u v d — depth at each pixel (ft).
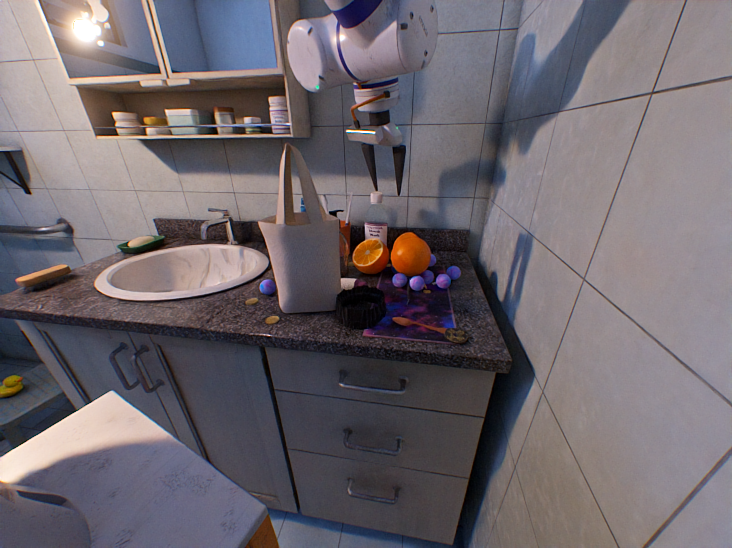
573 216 1.249
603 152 1.073
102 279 2.332
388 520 2.657
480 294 2.133
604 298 1.017
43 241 3.918
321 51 1.453
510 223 2.064
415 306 1.976
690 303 0.705
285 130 2.463
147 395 2.405
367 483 2.442
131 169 3.217
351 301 2.003
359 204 2.963
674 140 0.777
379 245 2.363
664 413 0.756
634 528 0.829
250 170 2.995
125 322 1.862
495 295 2.318
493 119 2.444
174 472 1.013
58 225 3.632
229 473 2.814
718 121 0.665
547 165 1.531
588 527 1.027
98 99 2.645
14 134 3.266
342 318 1.778
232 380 2.174
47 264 4.101
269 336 1.705
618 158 0.990
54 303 2.065
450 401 1.860
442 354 1.551
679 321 0.730
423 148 2.632
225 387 2.225
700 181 0.699
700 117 0.709
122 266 2.613
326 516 2.820
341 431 2.186
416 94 2.456
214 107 2.501
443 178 2.718
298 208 3.093
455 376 1.760
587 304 1.112
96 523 0.879
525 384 1.637
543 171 1.575
